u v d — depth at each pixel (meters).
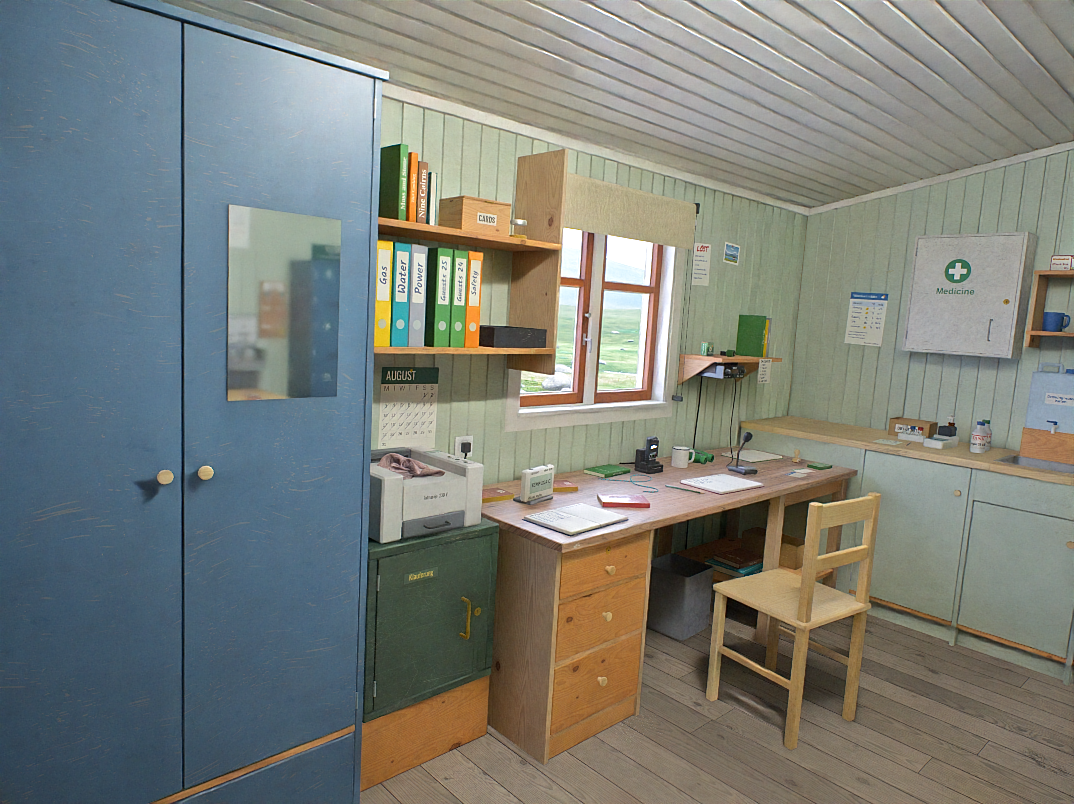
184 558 1.547
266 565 1.675
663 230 3.330
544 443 3.083
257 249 1.564
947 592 3.350
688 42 2.214
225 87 1.482
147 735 1.541
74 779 1.455
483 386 2.805
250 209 1.544
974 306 3.558
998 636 3.204
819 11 2.082
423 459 2.418
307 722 1.802
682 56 2.302
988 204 3.656
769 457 3.718
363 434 1.812
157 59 1.392
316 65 1.605
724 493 2.920
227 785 1.679
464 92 2.459
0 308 1.276
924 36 2.274
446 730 2.308
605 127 2.855
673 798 2.166
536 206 2.703
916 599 3.452
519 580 2.339
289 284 1.623
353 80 1.669
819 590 2.697
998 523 3.187
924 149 3.381
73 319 1.353
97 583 1.438
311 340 1.676
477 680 2.373
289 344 1.641
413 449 2.467
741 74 2.460
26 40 1.253
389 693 2.124
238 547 1.624
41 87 1.275
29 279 1.299
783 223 4.179
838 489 3.582
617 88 2.506
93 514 1.417
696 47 2.249
